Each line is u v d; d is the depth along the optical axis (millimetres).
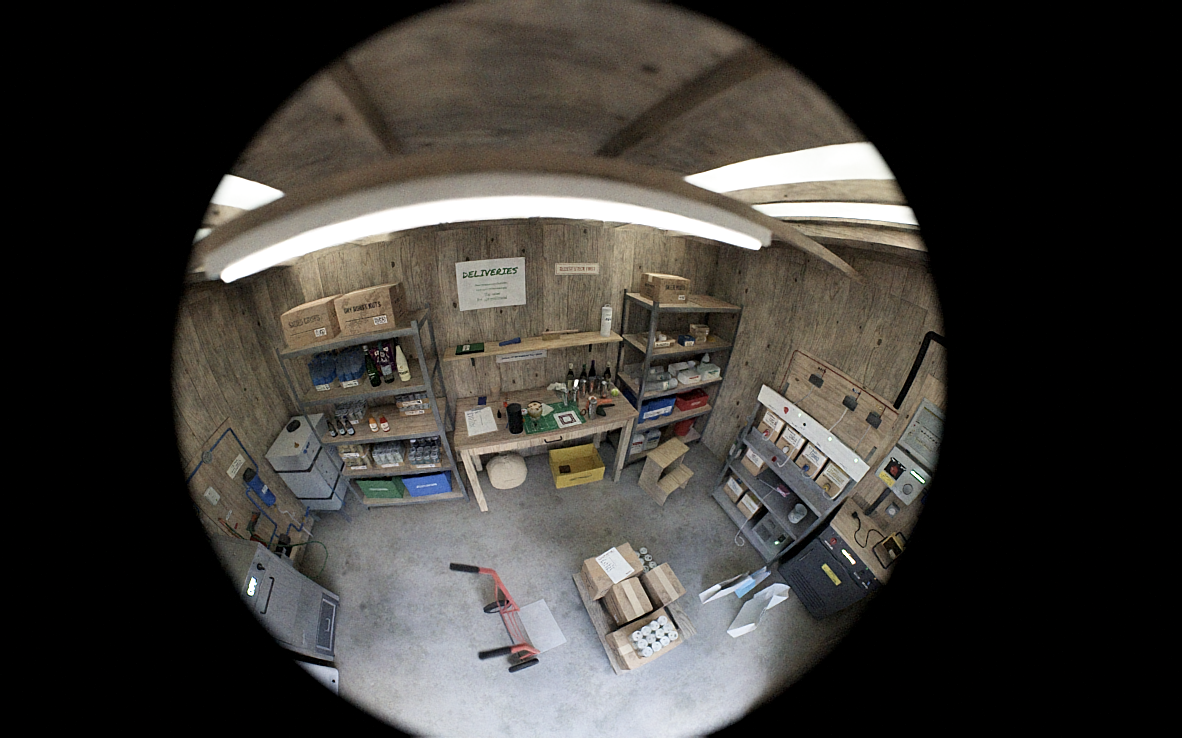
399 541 1676
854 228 616
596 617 1211
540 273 1853
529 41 190
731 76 179
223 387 860
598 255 1903
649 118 390
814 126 224
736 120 330
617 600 1118
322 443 1436
